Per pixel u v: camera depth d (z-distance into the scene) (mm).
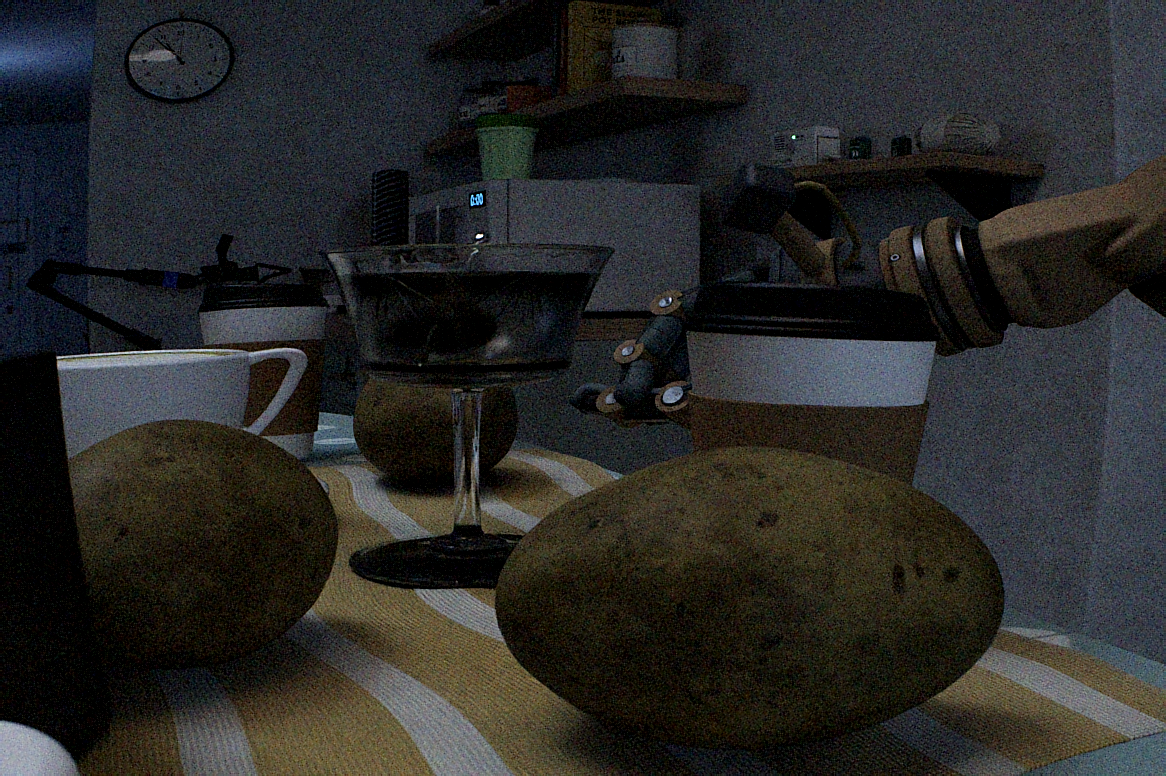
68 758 143
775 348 303
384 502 523
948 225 430
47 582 228
